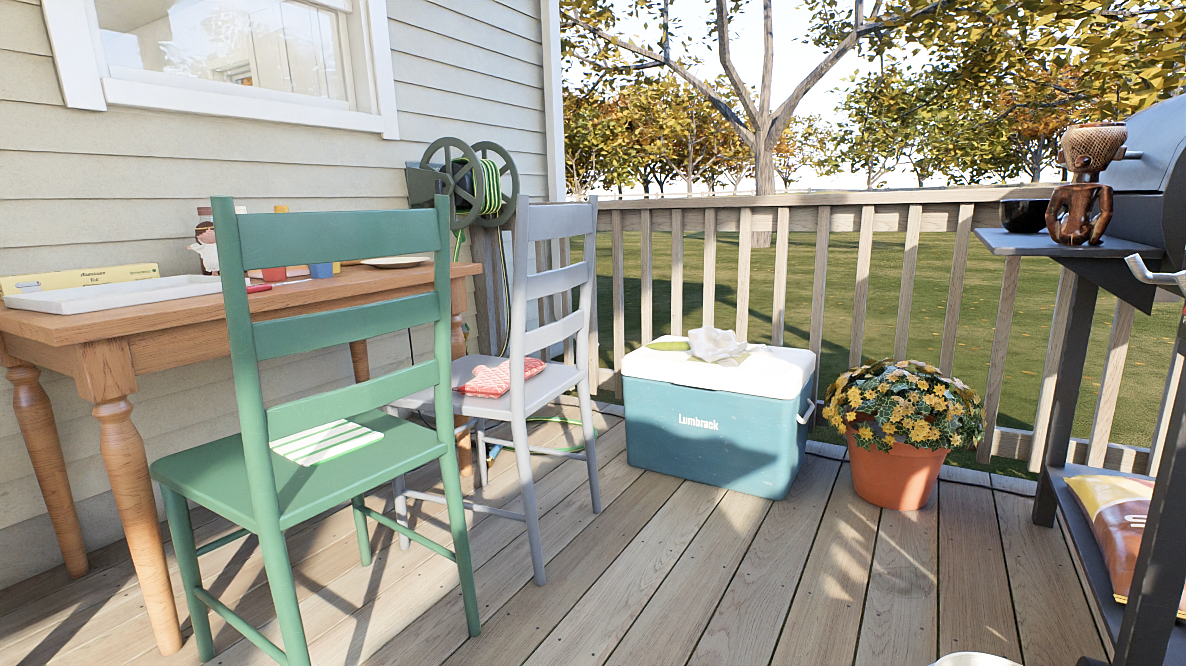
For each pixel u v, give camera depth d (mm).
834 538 1520
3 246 1341
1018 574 1357
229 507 893
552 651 1162
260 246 755
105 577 1439
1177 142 855
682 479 1864
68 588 1401
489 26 2673
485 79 2683
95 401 1012
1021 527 1547
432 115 2422
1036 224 1265
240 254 737
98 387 1014
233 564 1479
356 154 2128
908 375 1567
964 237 1667
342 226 836
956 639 1164
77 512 1517
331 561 1480
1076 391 1444
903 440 1642
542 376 1526
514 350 1228
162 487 1057
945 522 1580
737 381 1680
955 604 1264
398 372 992
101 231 1498
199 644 1148
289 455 1067
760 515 1640
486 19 2637
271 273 1457
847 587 1329
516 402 1260
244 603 1330
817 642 1167
